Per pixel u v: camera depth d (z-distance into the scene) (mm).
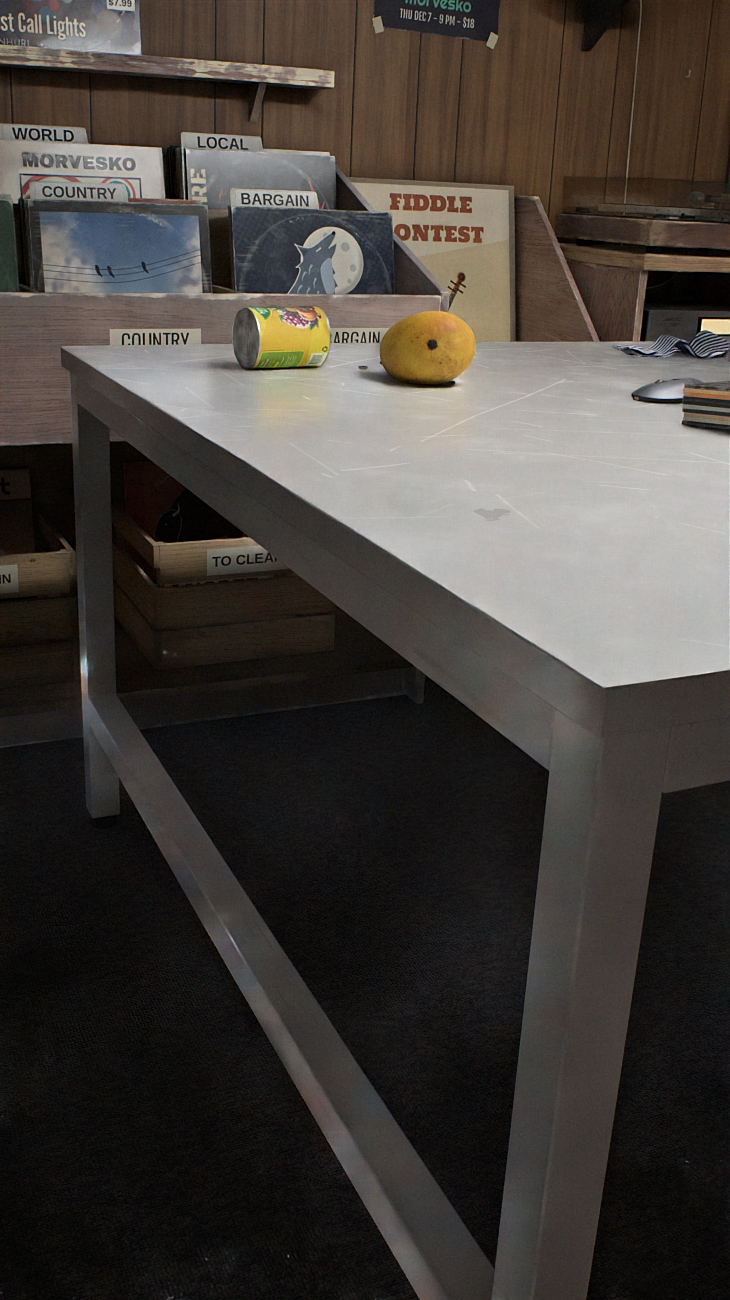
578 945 653
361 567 833
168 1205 1205
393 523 860
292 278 2224
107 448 1713
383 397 1384
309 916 1703
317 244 2234
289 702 2367
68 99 2376
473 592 719
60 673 2222
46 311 1899
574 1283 752
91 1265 1131
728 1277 1148
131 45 2347
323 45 2539
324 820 1964
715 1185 1259
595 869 639
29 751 2151
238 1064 1407
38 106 2359
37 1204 1197
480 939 1668
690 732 634
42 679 2211
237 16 2451
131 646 2409
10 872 1774
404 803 2031
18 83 2331
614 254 2530
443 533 841
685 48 2879
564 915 660
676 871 1860
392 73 2618
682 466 1094
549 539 838
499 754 2225
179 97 2459
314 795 2043
